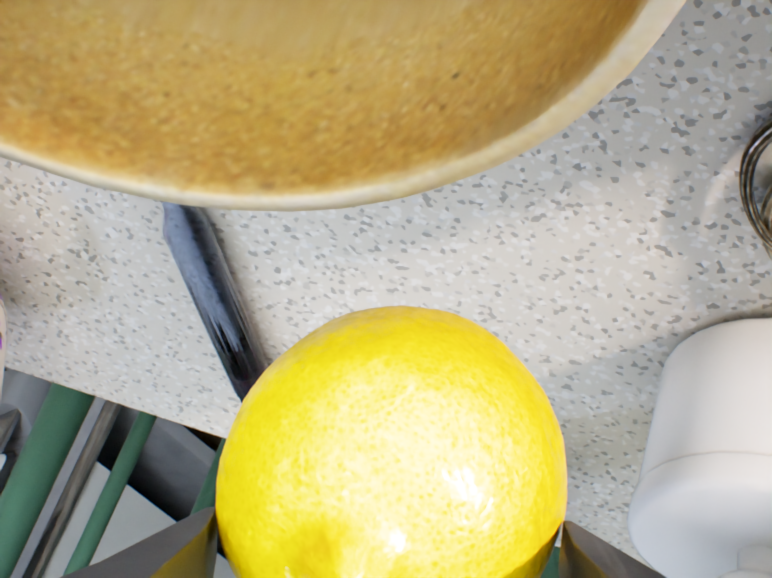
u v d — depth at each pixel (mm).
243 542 235
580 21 163
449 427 230
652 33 147
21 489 997
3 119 200
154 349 563
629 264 434
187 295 523
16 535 987
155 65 206
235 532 237
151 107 202
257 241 482
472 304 475
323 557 223
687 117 378
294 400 236
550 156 405
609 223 422
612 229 423
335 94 195
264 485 232
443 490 227
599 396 498
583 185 411
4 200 507
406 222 450
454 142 174
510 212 431
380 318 252
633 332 462
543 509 240
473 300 473
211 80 203
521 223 433
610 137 392
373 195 182
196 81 204
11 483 1002
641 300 447
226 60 205
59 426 1020
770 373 418
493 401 238
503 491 231
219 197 193
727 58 357
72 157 198
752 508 406
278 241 478
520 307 469
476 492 228
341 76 196
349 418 229
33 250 529
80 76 204
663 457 424
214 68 204
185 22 209
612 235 426
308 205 188
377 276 478
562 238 434
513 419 239
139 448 1036
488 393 239
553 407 512
